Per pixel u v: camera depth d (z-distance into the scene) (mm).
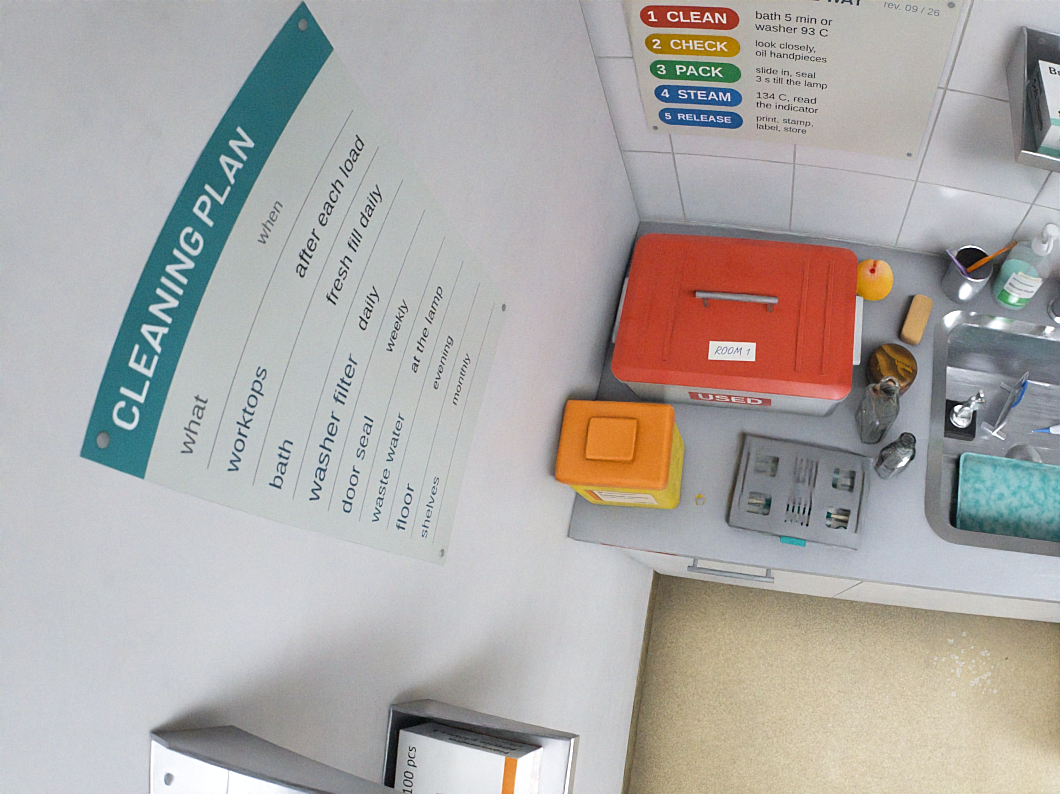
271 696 351
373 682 483
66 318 172
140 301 216
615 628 1400
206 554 290
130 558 230
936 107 770
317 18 280
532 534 843
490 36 492
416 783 495
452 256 528
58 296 164
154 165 202
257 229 290
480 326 608
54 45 112
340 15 299
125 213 193
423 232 473
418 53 398
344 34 310
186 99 207
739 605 1860
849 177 947
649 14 669
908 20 634
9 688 142
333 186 349
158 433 243
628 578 1478
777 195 1018
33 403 159
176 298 241
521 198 647
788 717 1784
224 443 296
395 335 463
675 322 938
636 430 835
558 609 988
